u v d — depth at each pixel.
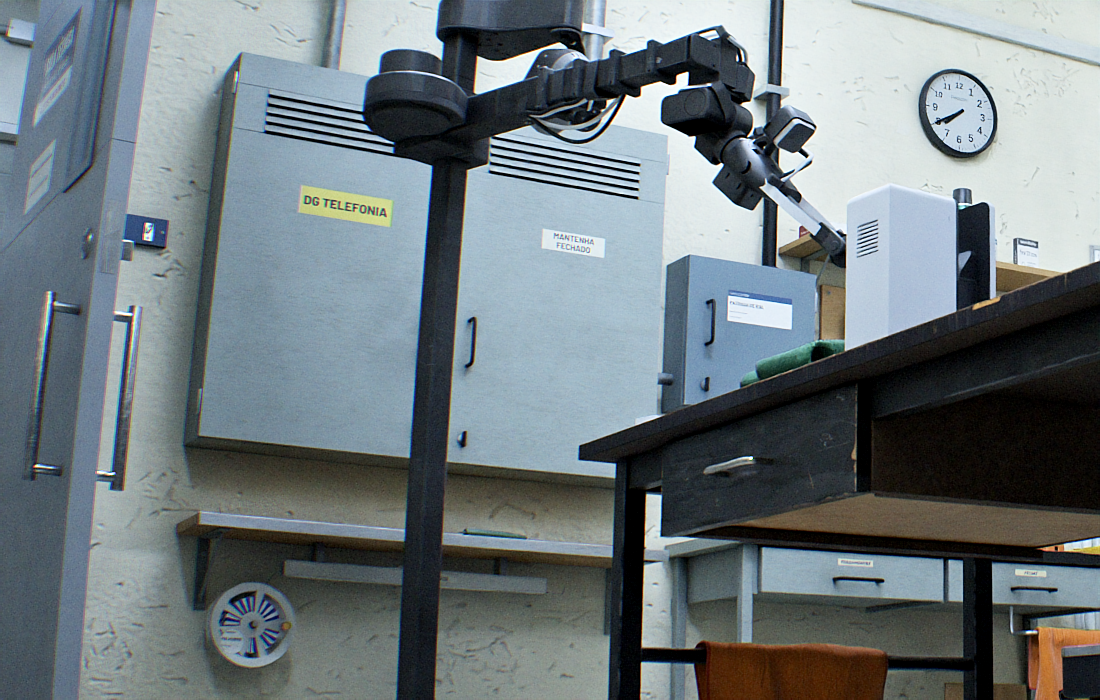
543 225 3.985
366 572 3.626
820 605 4.343
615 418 3.978
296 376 3.574
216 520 3.329
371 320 3.698
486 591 3.861
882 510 1.917
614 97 2.258
